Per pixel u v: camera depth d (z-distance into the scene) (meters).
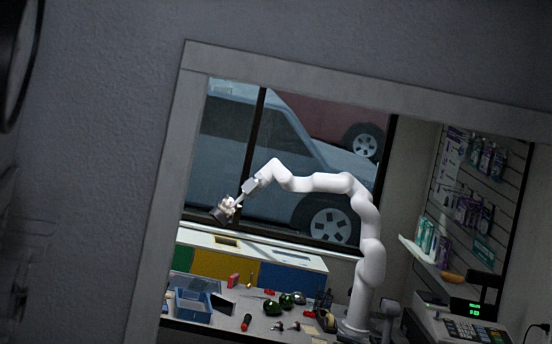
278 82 1.957
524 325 3.906
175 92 1.962
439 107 1.953
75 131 1.983
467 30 1.963
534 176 4.098
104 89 1.980
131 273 1.991
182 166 1.966
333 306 4.053
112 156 1.984
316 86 1.956
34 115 1.984
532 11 1.960
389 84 1.953
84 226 1.989
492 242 4.358
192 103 1.961
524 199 4.151
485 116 1.952
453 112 1.953
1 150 1.757
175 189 1.968
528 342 3.840
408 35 1.966
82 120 1.982
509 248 4.176
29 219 1.843
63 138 1.984
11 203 1.943
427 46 1.966
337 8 1.966
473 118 1.953
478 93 1.967
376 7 1.965
